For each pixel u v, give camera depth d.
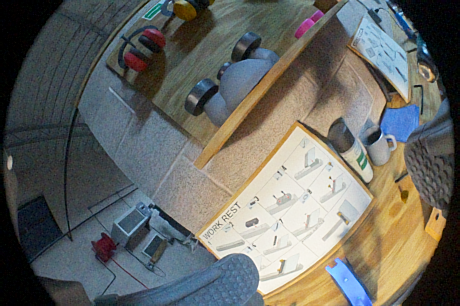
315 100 0.328
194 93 0.192
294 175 0.306
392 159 0.206
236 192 0.351
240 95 0.176
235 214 0.345
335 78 0.307
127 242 1.367
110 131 0.367
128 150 0.374
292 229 0.292
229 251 0.339
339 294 0.128
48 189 0.749
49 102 0.609
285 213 0.303
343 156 0.279
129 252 1.319
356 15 0.214
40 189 0.581
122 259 1.199
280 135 0.347
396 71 0.167
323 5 0.189
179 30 0.294
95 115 0.363
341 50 0.283
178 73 0.320
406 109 0.165
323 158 0.284
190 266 1.927
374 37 0.189
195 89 0.191
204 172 0.375
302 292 0.212
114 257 1.125
